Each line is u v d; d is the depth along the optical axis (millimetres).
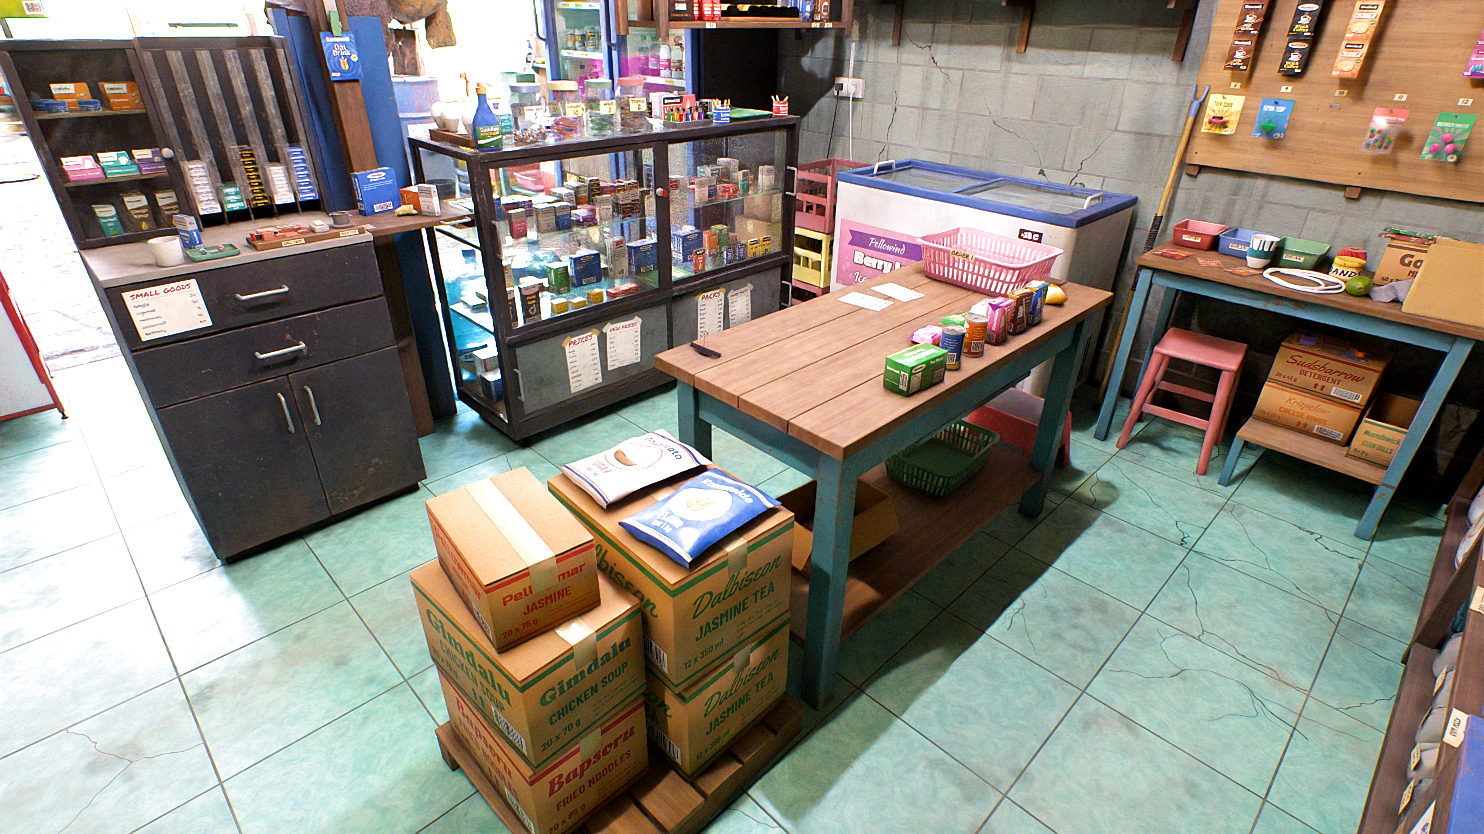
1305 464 2803
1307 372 2496
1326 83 2419
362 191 2237
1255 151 2614
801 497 2040
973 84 3287
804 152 4089
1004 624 2042
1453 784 1008
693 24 2720
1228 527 2448
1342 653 1971
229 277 1905
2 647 1908
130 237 1976
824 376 1615
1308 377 2499
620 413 3058
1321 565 2287
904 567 1964
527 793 1305
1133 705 1810
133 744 1668
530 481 1378
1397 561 2310
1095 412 3139
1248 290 2409
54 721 1717
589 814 1432
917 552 2020
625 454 1510
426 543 2304
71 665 1861
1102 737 1729
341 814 1533
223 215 2213
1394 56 2286
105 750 1654
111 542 2282
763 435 1597
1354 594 2174
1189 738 1730
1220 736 1737
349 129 2310
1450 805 978
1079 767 1659
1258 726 1763
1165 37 2719
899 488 2288
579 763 1352
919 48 3411
